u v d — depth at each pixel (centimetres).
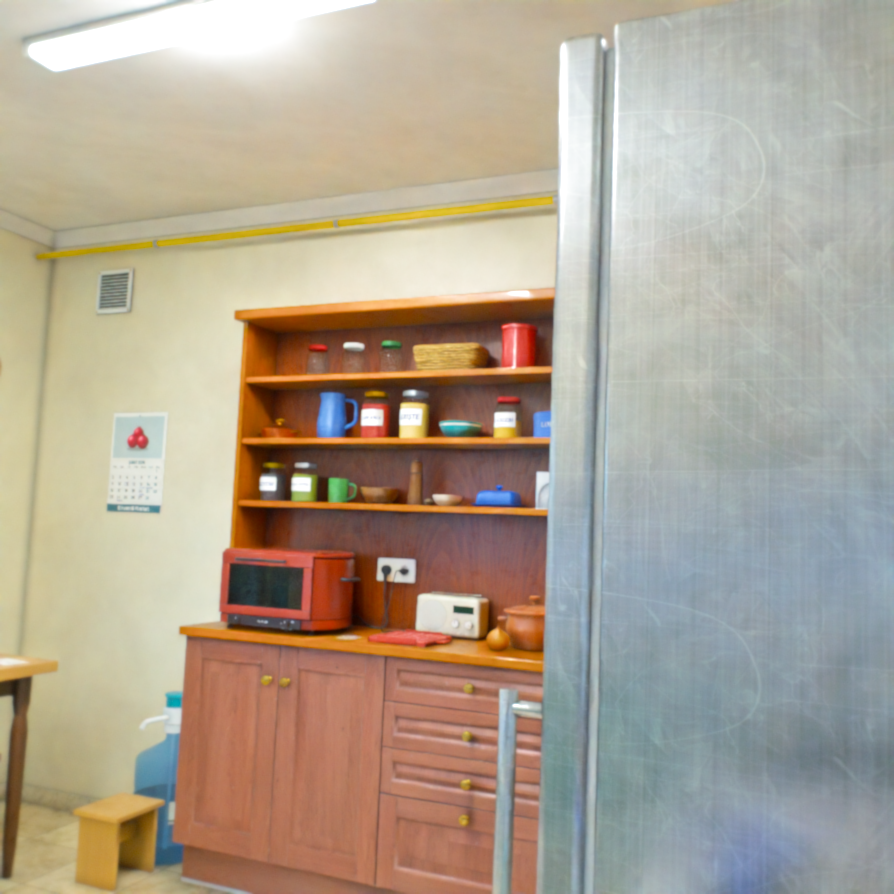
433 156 315.0
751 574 89.3
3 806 385.6
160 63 258.6
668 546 92.7
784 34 93.4
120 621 383.9
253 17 224.1
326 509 348.4
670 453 93.6
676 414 93.8
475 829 268.1
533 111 278.4
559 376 99.2
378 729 283.7
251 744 301.9
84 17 236.4
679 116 96.9
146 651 376.9
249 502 339.0
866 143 89.2
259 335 353.7
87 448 401.1
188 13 225.8
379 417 327.6
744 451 90.7
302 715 295.5
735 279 92.8
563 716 95.1
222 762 305.2
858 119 89.7
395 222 351.1
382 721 283.7
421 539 331.4
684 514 92.4
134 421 391.6
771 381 90.4
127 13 233.7
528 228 328.9
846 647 85.3
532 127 289.4
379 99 274.8
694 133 96.1
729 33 95.7
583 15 226.1
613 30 232.2
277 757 296.9
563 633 96.1
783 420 89.6
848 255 88.8
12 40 249.3
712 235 94.2
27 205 382.1
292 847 291.4
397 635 299.6
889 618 84.1
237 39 244.0
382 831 279.7
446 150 309.6
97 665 386.3
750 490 90.1
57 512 404.1
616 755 92.6
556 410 99.0
